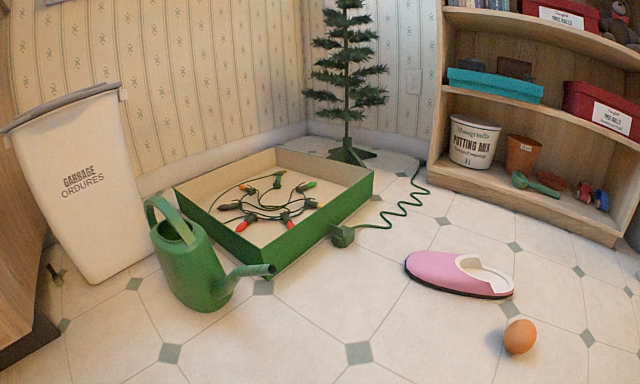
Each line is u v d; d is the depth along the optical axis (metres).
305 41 1.219
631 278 0.236
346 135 0.975
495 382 0.229
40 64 0.384
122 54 0.614
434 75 0.871
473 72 0.540
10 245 0.236
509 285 0.370
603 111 0.315
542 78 0.552
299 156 0.918
